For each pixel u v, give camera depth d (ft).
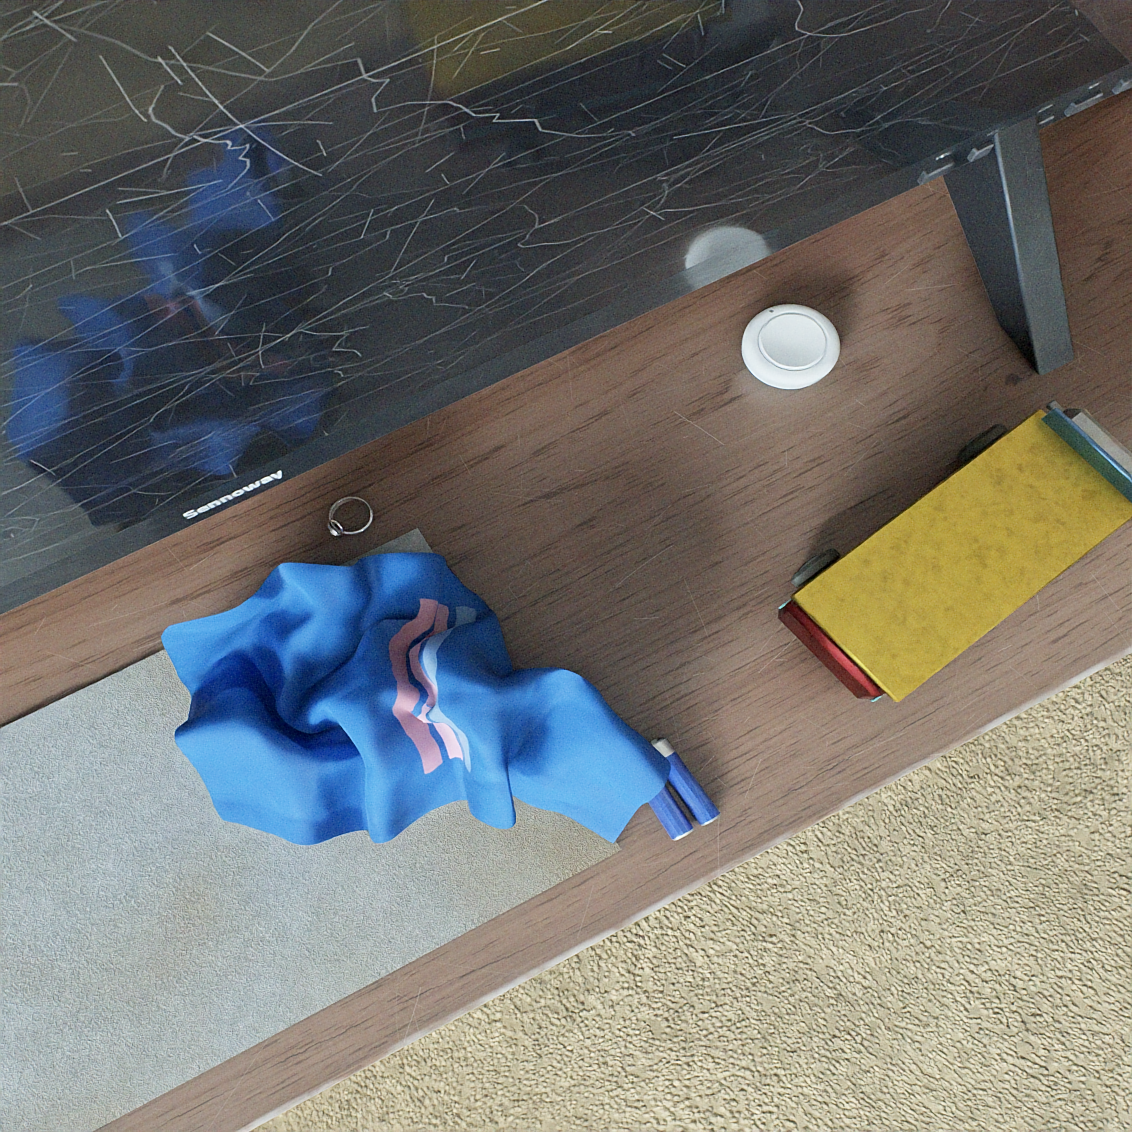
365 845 1.486
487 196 0.971
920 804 3.766
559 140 0.942
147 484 1.190
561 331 1.362
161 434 1.096
